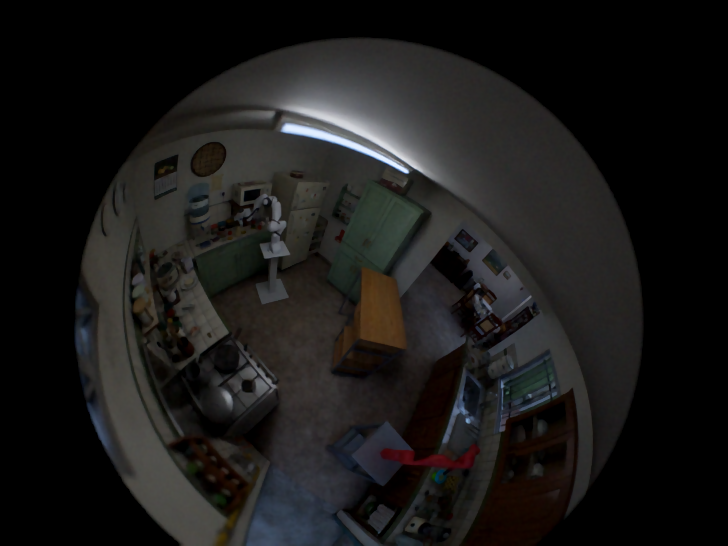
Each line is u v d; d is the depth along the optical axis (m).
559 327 1.187
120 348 0.189
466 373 1.952
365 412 2.105
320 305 2.793
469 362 2.037
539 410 0.756
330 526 1.025
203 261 1.486
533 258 0.495
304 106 0.172
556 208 0.075
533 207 0.135
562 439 0.374
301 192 1.804
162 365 0.573
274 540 0.643
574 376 0.685
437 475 1.005
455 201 1.664
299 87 0.069
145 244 0.763
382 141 0.452
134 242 0.454
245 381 1.016
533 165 0.053
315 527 0.964
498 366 1.759
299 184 1.667
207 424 0.726
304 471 1.405
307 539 0.804
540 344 1.427
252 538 0.537
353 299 2.983
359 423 1.989
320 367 2.225
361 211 2.034
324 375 2.185
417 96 0.060
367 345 1.675
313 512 1.103
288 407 1.775
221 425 0.771
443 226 1.951
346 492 1.392
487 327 3.471
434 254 2.244
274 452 1.409
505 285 4.773
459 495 0.945
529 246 0.395
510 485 0.493
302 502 1.150
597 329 0.106
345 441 1.668
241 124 0.418
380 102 0.104
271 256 1.859
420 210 1.635
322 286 3.045
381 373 2.538
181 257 1.170
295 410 1.789
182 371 0.807
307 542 0.769
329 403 2.001
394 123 0.183
